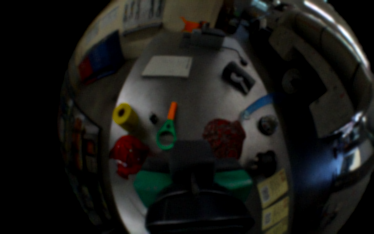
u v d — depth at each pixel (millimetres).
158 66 363
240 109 391
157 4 602
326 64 813
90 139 551
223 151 281
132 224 108
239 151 296
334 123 787
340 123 688
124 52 1221
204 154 55
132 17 565
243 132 316
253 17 8158
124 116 201
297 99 1591
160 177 50
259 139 360
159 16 888
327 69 824
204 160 50
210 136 298
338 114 730
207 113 344
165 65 375
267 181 299
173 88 348
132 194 170
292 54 1728
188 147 61
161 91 329
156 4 591
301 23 1014
